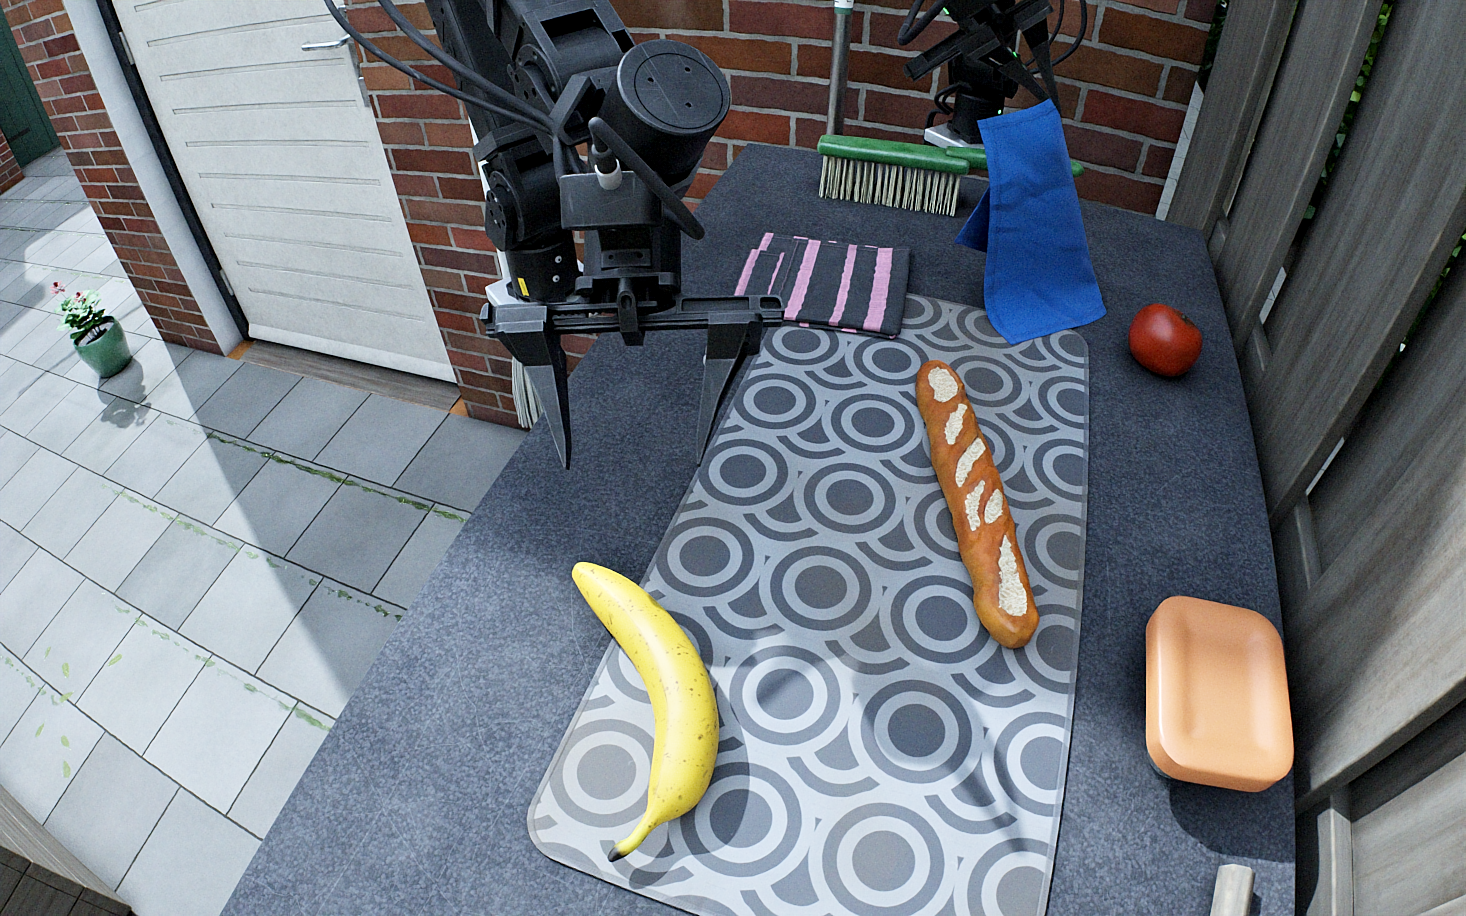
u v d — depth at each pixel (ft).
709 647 1.466
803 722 1.354
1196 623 1.272
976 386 1.940
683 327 1.435
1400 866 0.948
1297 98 1.808
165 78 5.473
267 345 7.798
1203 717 1.154
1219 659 1.225
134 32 5.152
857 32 3.393
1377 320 1.306
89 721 4.756
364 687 1.425
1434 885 0.844
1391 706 1.017
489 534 1.680
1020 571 1.458
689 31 3.667
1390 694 1.030
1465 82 0.973
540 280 2.087
